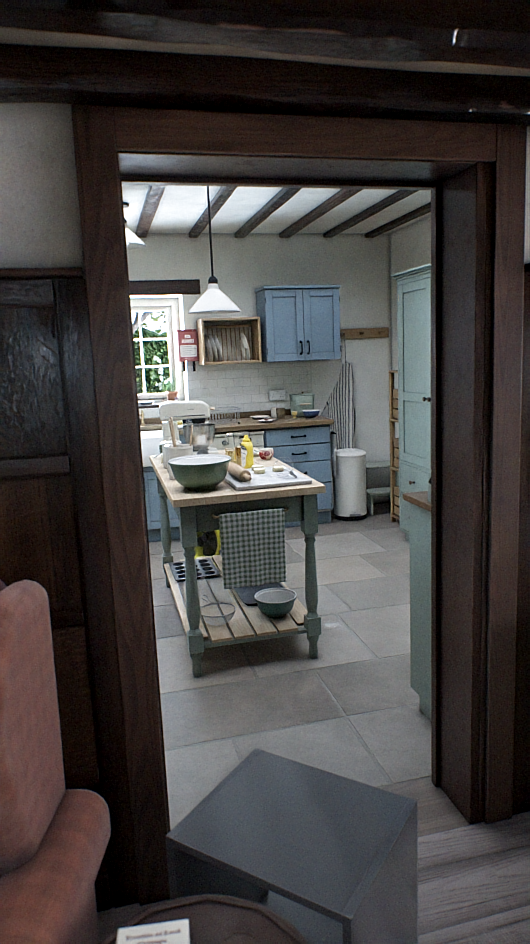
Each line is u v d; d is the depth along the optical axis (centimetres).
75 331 155.5
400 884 145.5
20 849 112.7
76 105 147.0
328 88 153.0
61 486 161.4
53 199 152.8
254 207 474.6
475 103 162.1
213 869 158.7
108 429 159.4
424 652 260.7
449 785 217.5
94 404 159.1
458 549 199.2
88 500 162.2
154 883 180.9
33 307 153.2
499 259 177.8
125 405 159.5
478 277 178.7
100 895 179.0
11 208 150.9
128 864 179.7
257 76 148.4
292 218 519.1
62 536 163.2
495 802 205.6
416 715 269.5
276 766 167.9
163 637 355.8
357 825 145.8
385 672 306.5
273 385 601.0
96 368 156.5
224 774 236.7
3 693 106.3
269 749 250.6
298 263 590.3
